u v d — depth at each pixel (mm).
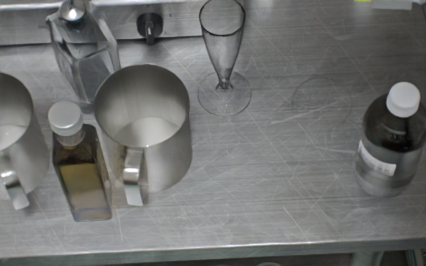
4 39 1292
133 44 1311
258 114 1260
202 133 1250
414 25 1315
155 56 1302
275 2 1336
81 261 1203
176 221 1197
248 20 1324
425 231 1185
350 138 1242
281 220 1195
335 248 1201
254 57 1298
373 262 1340
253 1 1337
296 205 1203
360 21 1320
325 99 1268
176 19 1276
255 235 1187
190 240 1186
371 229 1188
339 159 1230
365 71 1285
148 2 1253
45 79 1290
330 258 1861
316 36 1311
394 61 1291
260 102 1268
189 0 1253
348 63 1291
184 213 1202
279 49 1303
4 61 1303
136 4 1253
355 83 1278
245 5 1335
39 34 1288
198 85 1281
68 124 1010
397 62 1290
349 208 1200
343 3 1333
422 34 1309
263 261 1861
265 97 1271
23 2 1253
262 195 1210
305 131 1248
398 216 1194
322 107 1263
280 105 1265
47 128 1258
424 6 863
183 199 1210
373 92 1271
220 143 1243
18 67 1299
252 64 1293
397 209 1198
